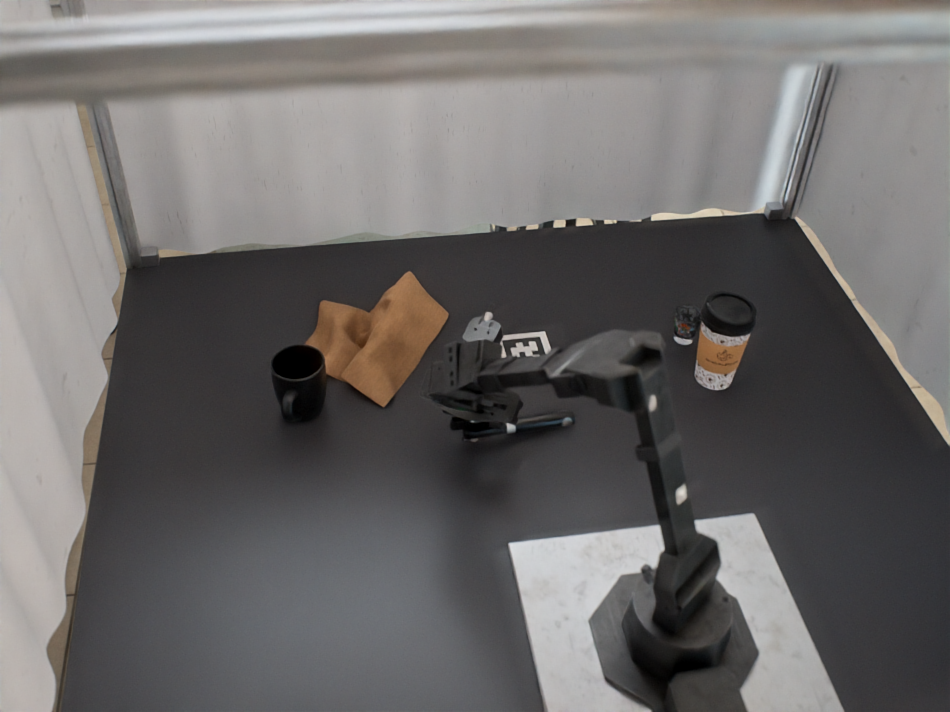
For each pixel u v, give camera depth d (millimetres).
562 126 1849
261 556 1371
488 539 1405
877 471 1520
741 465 1521
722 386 1638
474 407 1367
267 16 471
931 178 1573
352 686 1231
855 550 1407
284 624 1293
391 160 1823
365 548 1387
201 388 1611
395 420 1571
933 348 1616
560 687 1223
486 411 1432
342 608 1314
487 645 1280
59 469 1315
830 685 1233
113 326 1710
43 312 1369
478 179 1903
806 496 1479
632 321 1767
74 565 2303
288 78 471
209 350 1679
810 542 1416
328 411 1581
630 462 1520
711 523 1419
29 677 1123
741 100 1874
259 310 1760
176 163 1746
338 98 1733
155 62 455
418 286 1728
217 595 1322
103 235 1710
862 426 1590
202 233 1850
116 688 1217
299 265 1859
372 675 1243
